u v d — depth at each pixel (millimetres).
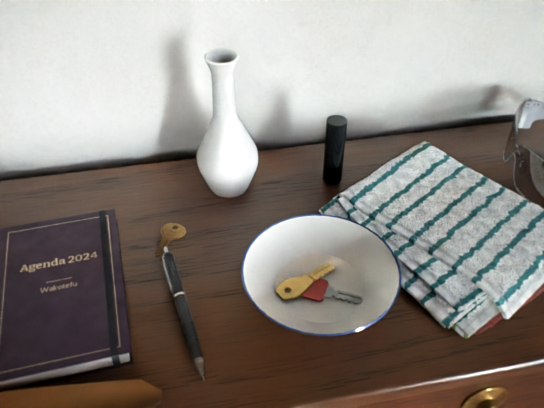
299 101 635
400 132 692
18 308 462
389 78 640
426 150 593
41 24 527
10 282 482
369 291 487
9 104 570
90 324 452
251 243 501
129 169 616
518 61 661
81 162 629
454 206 540
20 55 541
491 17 617
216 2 547
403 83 648
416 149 595
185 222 558
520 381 498
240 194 587
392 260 491
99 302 468
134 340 459
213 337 462
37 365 425
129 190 591
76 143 613
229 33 569
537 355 453
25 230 526
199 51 575
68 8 523
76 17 529
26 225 531
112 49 555
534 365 451
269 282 493
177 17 548
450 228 519
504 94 687
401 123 684
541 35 644
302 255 521
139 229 550
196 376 437
